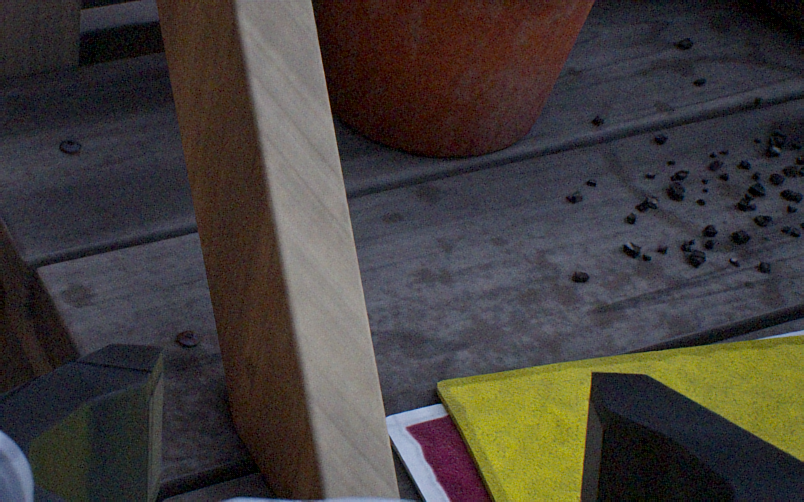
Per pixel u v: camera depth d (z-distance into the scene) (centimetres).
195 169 44.3
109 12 65.3
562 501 43.9
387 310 50.4
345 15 54.3
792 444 46.3
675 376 48.1
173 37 43.7
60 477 23.0
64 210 52.8
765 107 61.1
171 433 45.6
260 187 40.5
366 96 55.8
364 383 41.2
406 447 45.5
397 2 52.1
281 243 40.3
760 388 48.0
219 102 41.7
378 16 53.0
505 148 57.6
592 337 50.2
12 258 51.9
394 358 48.7
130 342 48.3
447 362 48.8
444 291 51.3
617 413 23.9
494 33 52.1
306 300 40.5
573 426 46.1
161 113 57.4
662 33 64.5
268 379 42.6
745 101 61.4
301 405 41.0
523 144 57.9
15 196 53.1
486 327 50.2
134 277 50.5
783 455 22.2
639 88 61.3
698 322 51.2
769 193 56.8
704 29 65.0
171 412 46.2
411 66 53.6
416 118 55.3
